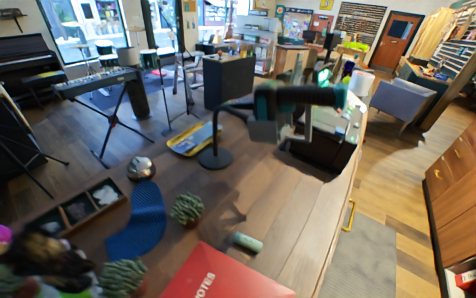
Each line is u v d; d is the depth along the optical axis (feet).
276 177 1.767
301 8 23.919
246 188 1.641
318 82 2.358
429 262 3.957
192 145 2.022
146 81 12.570
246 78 9.547
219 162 1.821
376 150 7.676
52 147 6.461
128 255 1.105
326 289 3.518
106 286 0.816
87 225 1.223
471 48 7.433
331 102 0.916
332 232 1.338
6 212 4.233
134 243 1.170
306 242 1.272
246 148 2.089
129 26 12.362
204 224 1.343
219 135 2.212
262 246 1.238
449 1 15.612
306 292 1.018
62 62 10.138
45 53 8.849
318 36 24.831
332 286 3.563
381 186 5.967
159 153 1.930
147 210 1.326
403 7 18.000
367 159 7.119
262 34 13.484
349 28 21.956
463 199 3.871
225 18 20.012
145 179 1.594
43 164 5.722
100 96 10.317
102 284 0.806
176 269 1.082
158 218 1.318
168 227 1.299
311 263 1.156
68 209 1.280
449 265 3.420
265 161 1.938
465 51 7.583
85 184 1.529
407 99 7.789
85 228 1.221
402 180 6.258
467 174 4.080
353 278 3.686
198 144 2.065
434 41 12.200
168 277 1.041
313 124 1.751
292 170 1.856
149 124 8.107
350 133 1.702
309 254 1.203
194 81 11.079
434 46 12.340
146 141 7.118
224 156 1.889
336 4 21.616
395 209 5.217
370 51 22.122
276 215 1.441
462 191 4.009
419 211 5.179
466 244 3.262
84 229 1.214
